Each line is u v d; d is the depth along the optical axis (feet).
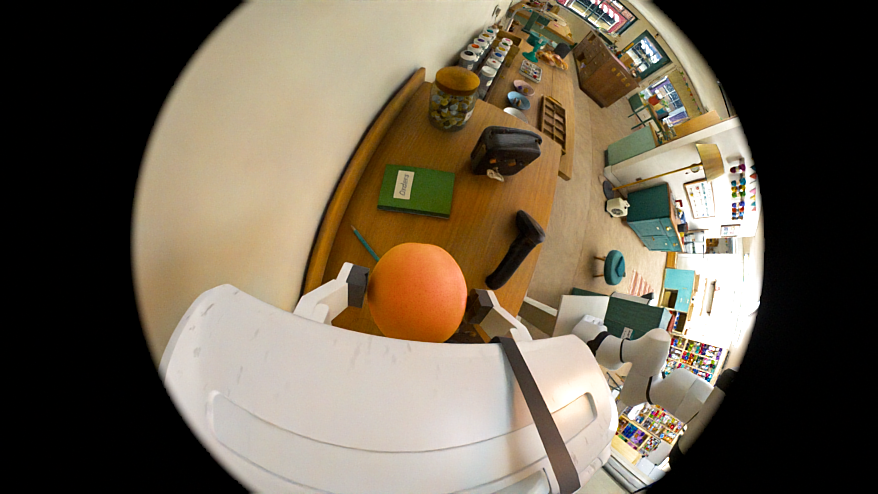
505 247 1.151
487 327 0.340
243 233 0.348
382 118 0.907
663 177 2.950
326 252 0.937
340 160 0.824
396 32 0.484
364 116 0.809
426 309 0.268
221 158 0.170
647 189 3.955
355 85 0.569
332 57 0.331
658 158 2.607
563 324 1.713
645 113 5.736
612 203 4.699
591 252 4.943
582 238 4.878
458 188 1.115
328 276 0.986
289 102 0.313
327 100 0.478
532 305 2.787
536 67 1.827
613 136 5.599
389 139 1.057
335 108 0.555
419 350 0.176
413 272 0.283
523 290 1.166
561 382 0.174
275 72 0.181
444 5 0.509
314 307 0.184
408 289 0.270
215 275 0.231
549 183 1.220
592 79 4.340
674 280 5.277
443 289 0.286
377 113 0.919
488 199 1.141
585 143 5.117
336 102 0.535
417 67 0.967
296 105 0.350
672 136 3.293
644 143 3.047
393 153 1.060
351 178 0.912
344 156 0.843
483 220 1.133
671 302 5.503
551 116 1.779
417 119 1.086
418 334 0.272
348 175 0.878
